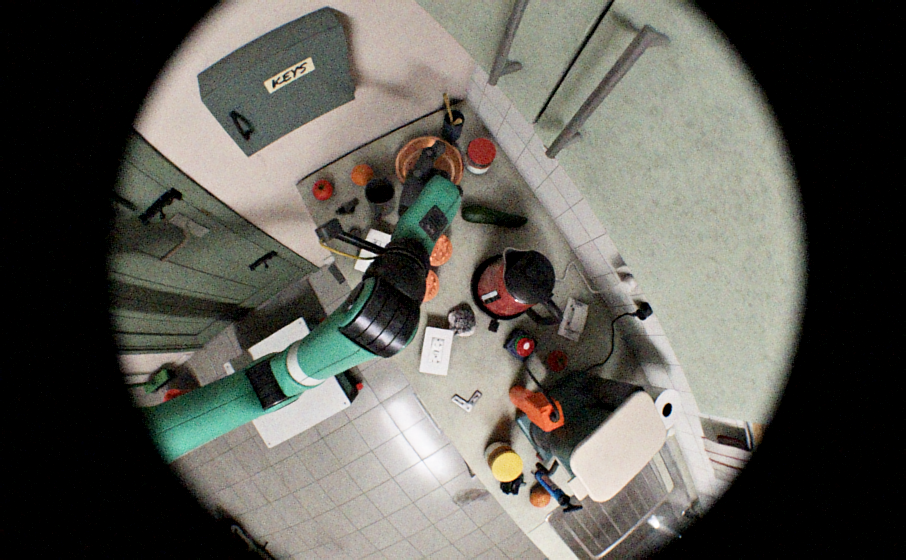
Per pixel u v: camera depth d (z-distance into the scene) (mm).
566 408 654
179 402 348
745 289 175
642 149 210
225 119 412
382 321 295
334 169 856
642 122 196
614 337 879
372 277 323
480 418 778
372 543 1365
